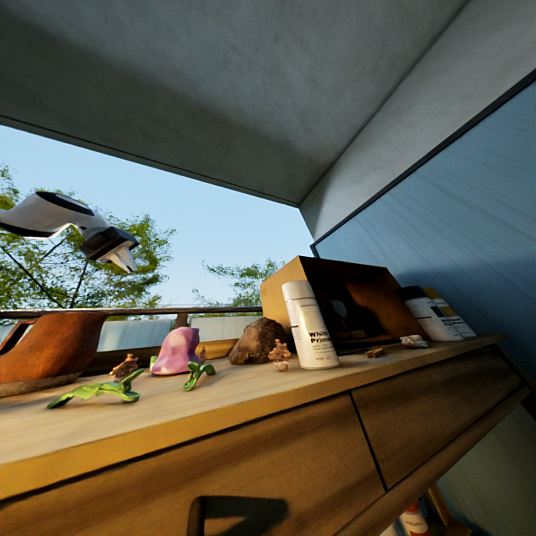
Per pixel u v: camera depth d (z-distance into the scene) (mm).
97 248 445
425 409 234
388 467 173
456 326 450
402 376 256
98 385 184
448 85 776
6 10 677
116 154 1210
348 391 213
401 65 923
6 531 88
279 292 587
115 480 110
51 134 1067
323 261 573
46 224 429
